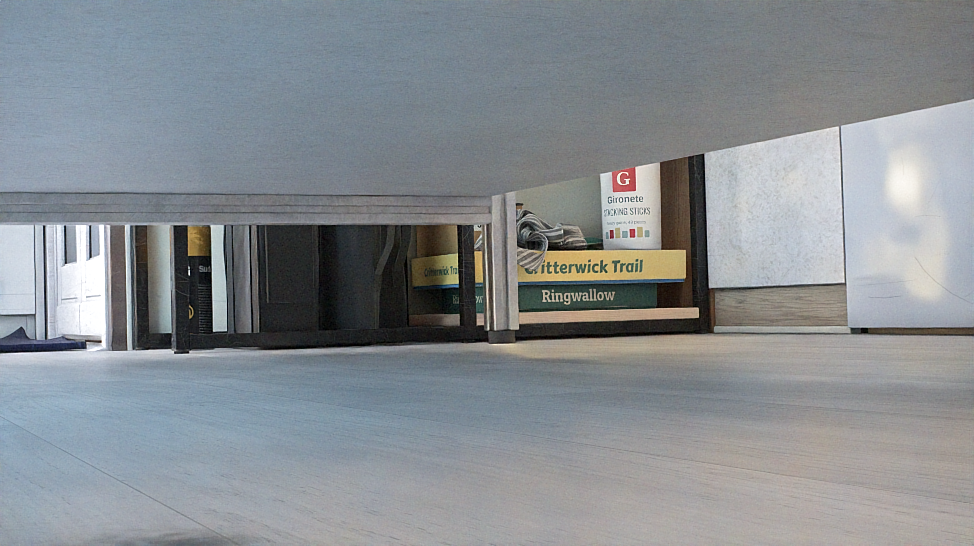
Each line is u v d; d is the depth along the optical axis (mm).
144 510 393
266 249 2071
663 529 336
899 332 2011
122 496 424
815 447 511
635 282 2337
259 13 759
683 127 1307
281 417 730
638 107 1166
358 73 961
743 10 785
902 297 1948
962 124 1840
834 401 735
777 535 323
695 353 1473
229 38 826
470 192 1983
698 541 318
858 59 956
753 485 412
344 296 2157
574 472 457
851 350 1432
